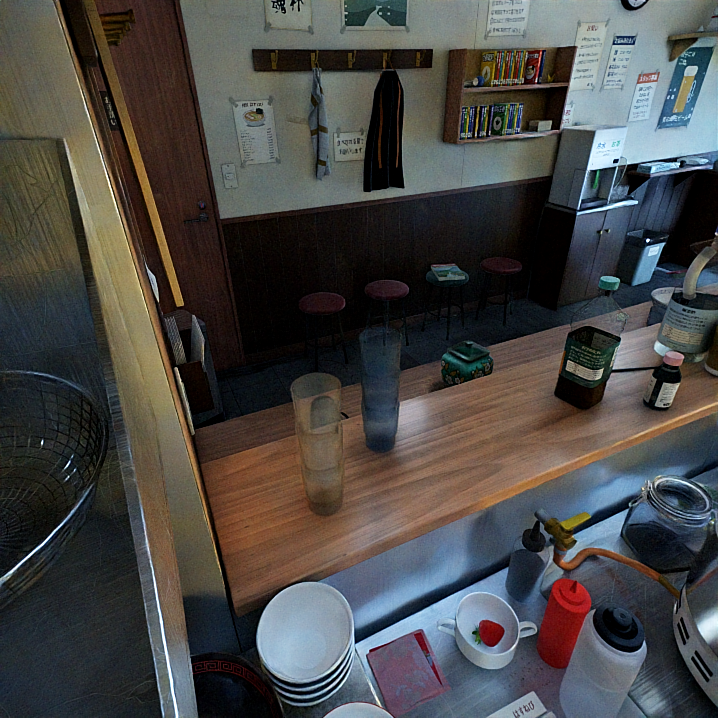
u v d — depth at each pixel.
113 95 0.460
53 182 0.343
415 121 2.890
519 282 3.920
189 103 2.349
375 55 2.602
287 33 2.395
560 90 3.119
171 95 2.304
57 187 0.346
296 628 0.655
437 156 3.061
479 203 3.375
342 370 3.087
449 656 0.811
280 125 2.570
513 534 0.925
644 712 0.746
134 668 0.257
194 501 0.547
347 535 0.723
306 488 0.807
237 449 1.236
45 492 0.366
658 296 1.865
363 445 0.898
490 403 1.006
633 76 3.449
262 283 2.940
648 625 0.854
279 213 2.779
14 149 0.327
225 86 2.382
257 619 0.698
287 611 0.656
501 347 1.670
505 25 2.858
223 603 0.649
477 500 0.779
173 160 2.430
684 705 0.752
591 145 3.189
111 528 0.335
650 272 4.204
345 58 2.543
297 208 2.818
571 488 0.940
